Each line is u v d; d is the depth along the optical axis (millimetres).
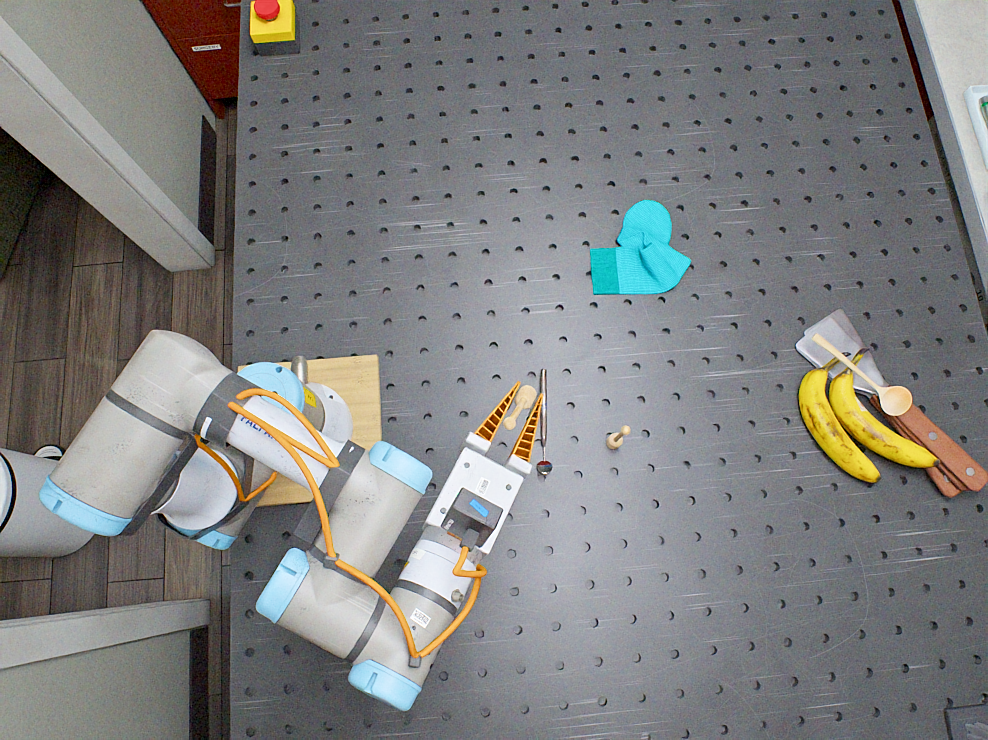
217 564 1836
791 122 1153
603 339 1056
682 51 1187
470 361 1047
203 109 2083
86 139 1414
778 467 1008
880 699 928
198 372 598
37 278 2041
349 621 594
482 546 628
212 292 2030
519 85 1169
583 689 932
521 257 1090
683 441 1017
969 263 1194
